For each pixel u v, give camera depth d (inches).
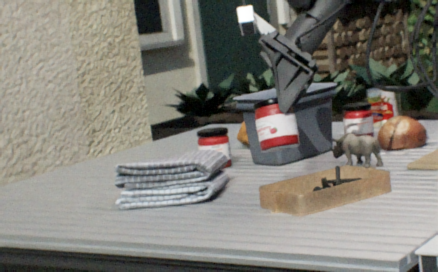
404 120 71.34
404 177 60.97
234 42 279.64
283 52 55.05
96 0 88.01
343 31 314.48
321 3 56.63
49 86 82.74
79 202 64.57
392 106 82.67
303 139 70.90
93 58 87.53
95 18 87.85
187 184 59.35
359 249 45.25
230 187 63.92
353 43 317.48
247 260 47.25
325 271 45.27
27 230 57.23
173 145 86.14
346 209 53.52
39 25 81.86
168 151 82.81
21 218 60.96
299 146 70.62
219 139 70.50
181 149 83.16
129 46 91.91
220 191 62.78
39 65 81.77
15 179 79.35
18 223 59.53
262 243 48.39
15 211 63.47
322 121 72.44
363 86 201.38
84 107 86.43
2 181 78.17
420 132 71.05
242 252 47.53
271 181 64.10
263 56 58.79
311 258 45.28
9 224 59.54
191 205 59.23
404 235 46.80
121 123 90.76
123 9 91.24
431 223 48.77
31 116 80.92
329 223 50.70
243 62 283.72
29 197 68.00
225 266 48.62
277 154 69.20
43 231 56.45
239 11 55.86
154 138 194.03
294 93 55.51
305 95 70.13
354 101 178.22
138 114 92.94
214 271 49.46
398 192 56.51
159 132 192.97
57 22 83.68
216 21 271.73
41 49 82.00
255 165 71.02
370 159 65.01
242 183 64.95
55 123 83.30
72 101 85.12
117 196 64.73
